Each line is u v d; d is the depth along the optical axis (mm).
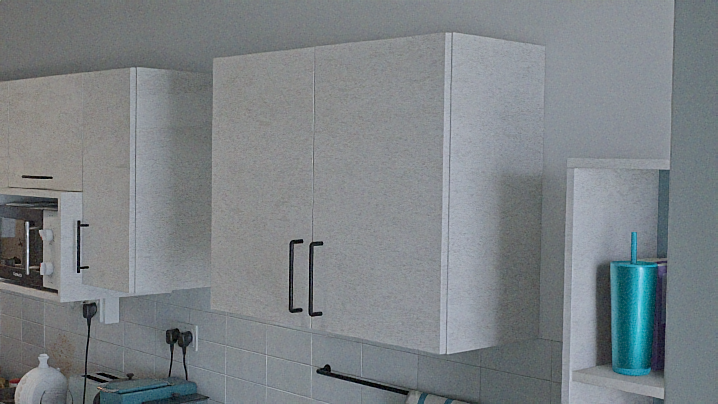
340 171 2255
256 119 2472
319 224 2309
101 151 3021
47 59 3971
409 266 2105
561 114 2220
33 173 3347
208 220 3097
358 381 2625
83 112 3096
